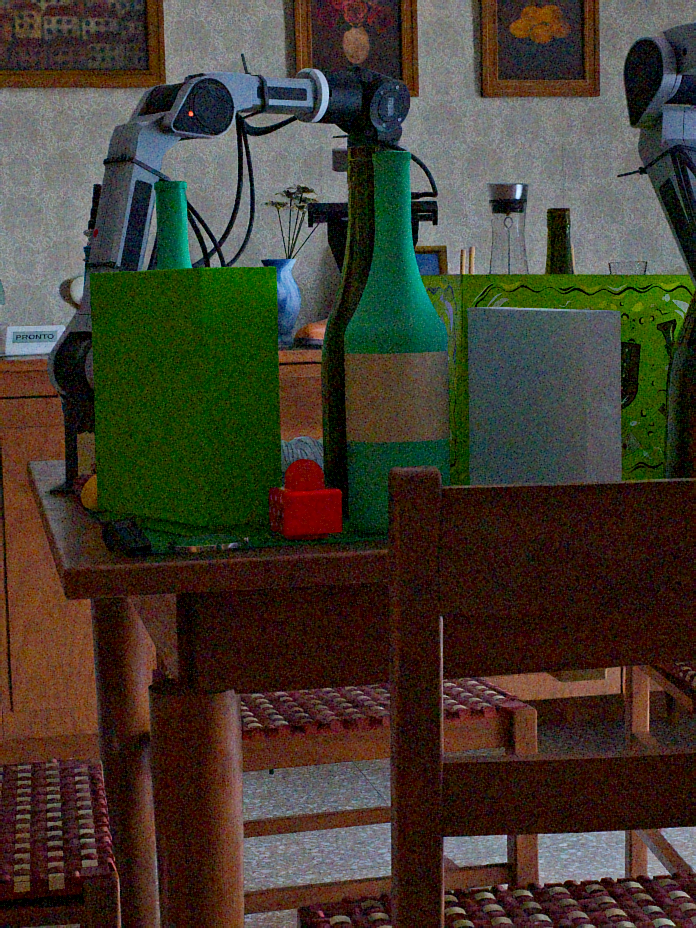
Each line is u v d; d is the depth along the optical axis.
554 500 1.018
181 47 3.602
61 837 1.655
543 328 1.462
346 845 3.086
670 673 2.361
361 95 1.926
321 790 3.432
